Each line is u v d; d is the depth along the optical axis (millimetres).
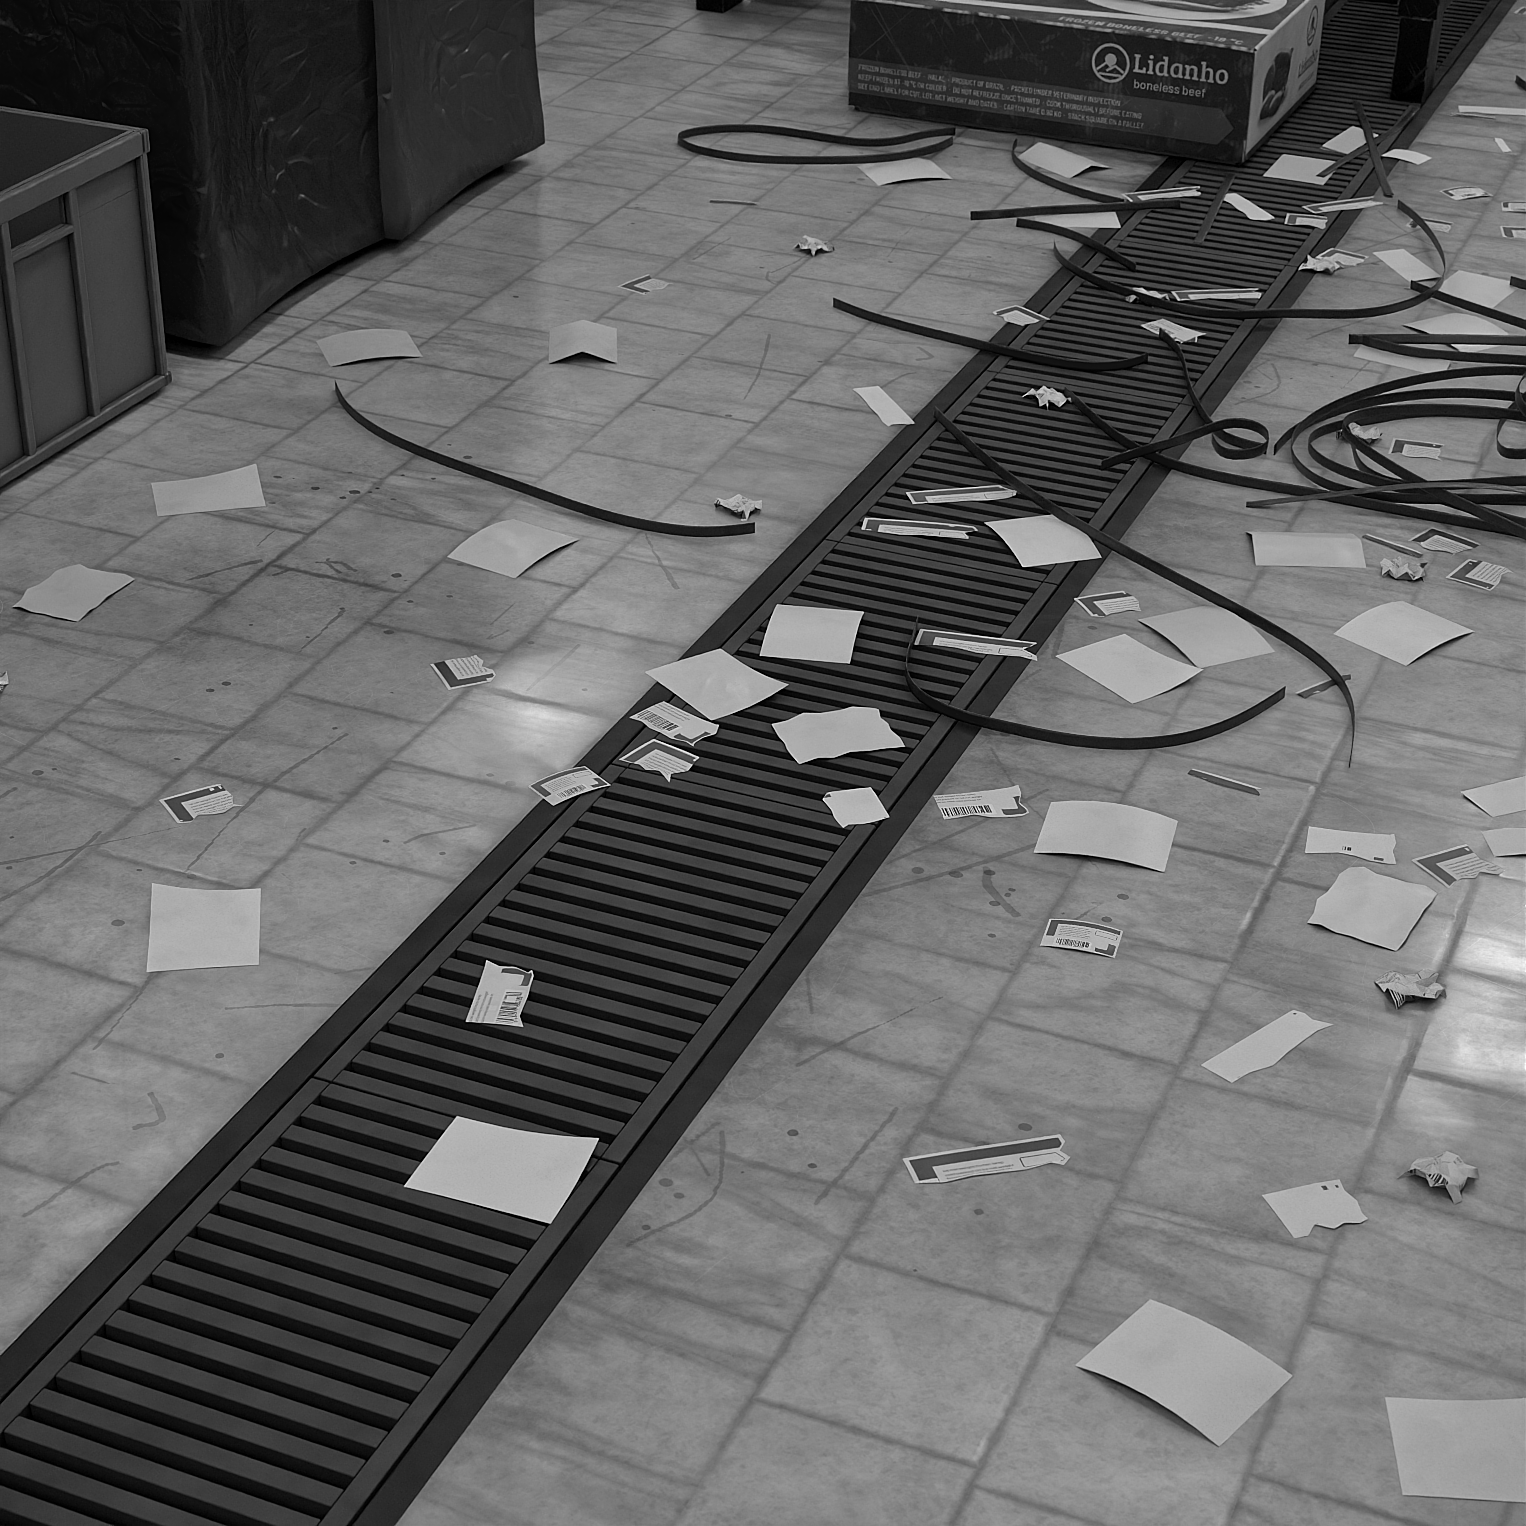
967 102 3995
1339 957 2173
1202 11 3951
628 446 3012
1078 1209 1901
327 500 2881
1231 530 2849
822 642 2609
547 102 4099
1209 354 3272
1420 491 2901
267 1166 1938
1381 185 3816
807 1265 1846
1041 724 2490
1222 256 3563
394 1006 2097
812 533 2828
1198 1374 1751
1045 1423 1721
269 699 2509
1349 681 2569
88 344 2964
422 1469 1679
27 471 2933
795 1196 1909
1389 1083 2031
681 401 3123
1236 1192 1919
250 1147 1947
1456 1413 1732
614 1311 1804
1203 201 3750
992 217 3622
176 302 3190
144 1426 1707
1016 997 2119
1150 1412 1730
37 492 2888
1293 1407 1736
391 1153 1960
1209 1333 1785
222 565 2745
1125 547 2775
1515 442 3056
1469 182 3837
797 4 4593
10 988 2111
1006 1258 1855
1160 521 2865
